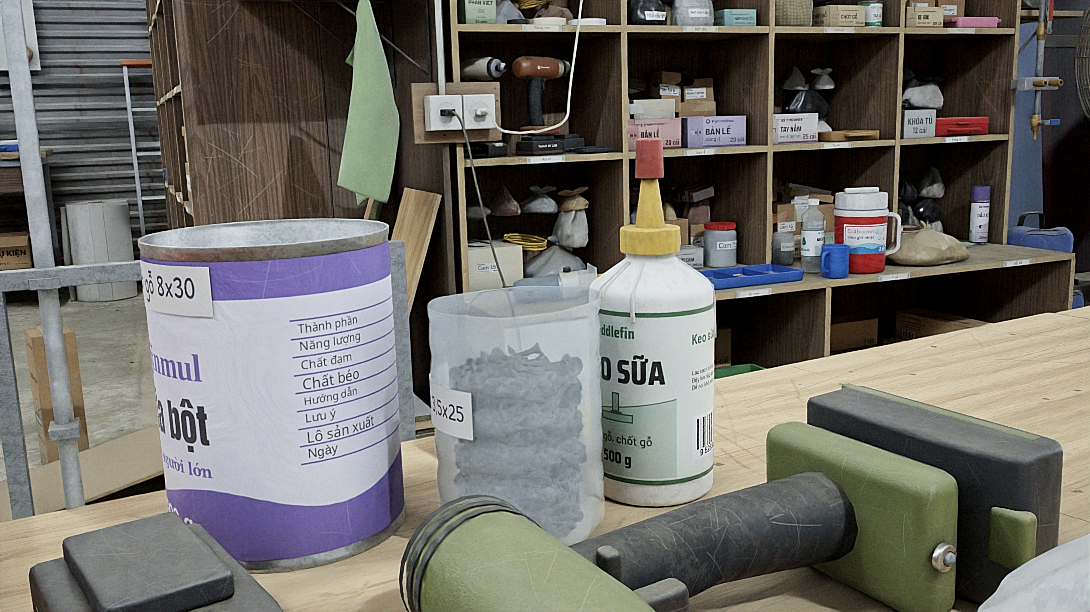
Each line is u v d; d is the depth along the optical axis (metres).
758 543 0.422
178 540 0.409
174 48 3.197
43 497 2.437
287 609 0.455
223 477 0.485
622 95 2.709
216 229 0.570
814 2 3.144
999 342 0.922
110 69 5.921
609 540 0.398
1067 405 0.724
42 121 5.807
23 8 5.594
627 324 0.540
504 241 2.869
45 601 0.389
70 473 2.183
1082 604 0.302
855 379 0.811
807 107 3.250
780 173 3.369
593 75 2.858
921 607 0.414
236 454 0.481
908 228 3.297
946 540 0.410
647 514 0.551
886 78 3.115
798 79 3.220
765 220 2.972
